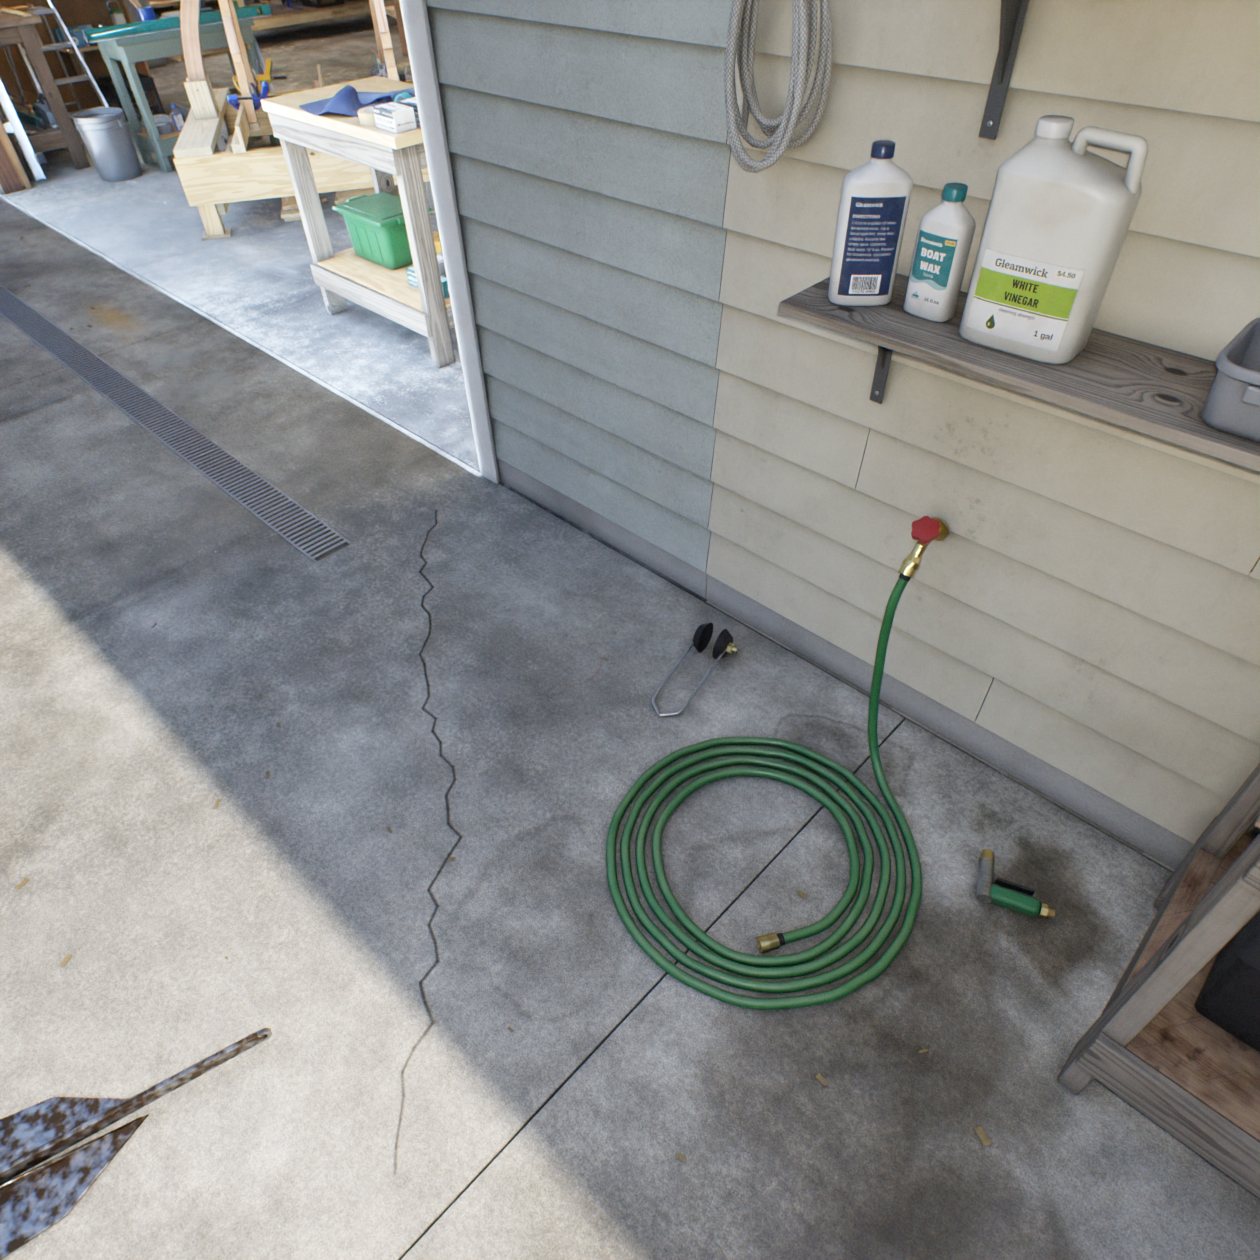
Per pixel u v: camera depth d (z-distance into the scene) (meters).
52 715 2.169
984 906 1.727
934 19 1.279
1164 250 1.233
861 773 1.976
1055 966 1.634
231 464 3.015
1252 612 1.403
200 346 3.733
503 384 2.598
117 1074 1.532
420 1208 1.371
